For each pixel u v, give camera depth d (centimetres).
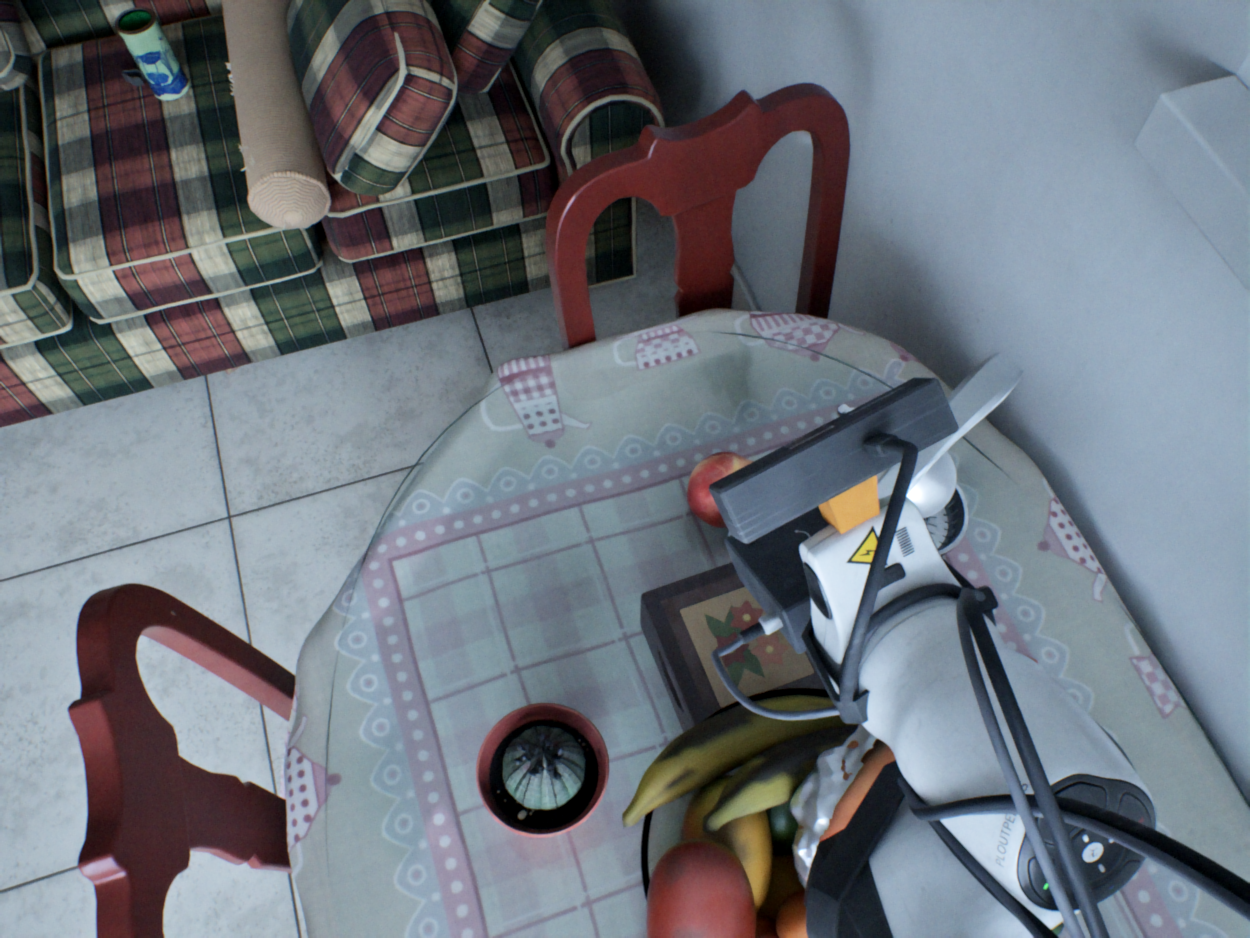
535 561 114.5
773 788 83.8
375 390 215.7
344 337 210.8
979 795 45.7
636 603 112.2
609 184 113.6
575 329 127.0
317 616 191.4
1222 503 98.4
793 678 98.5
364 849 99.6
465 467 120.0
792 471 50.4
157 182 183.8
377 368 218.4
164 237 178.7
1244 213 77.2
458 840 100.2
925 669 50.8
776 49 168.2
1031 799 43.3
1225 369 93.1
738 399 125.1
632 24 244.1
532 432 122.6
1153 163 84.7
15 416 199.1
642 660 109.1
